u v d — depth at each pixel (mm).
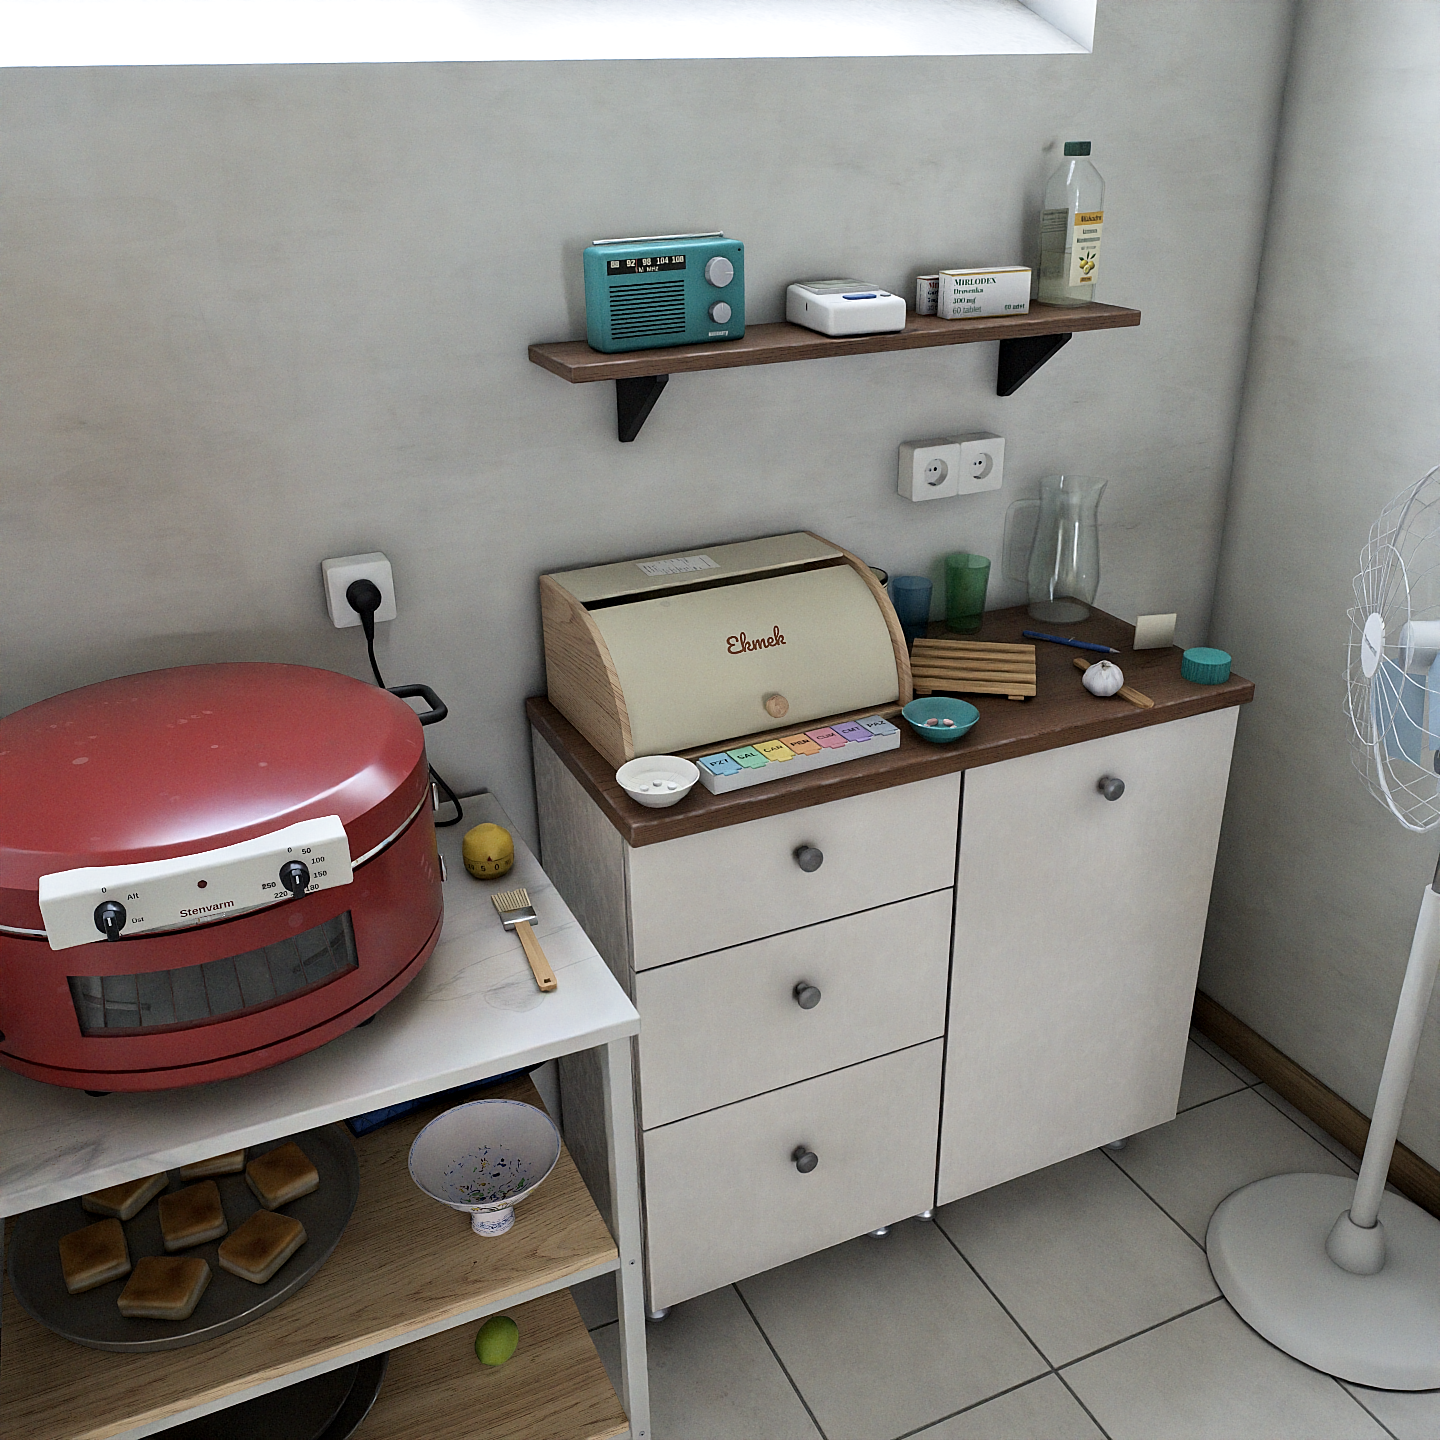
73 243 1434
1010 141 1836
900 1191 1966
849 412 1890
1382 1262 1966
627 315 1588
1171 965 2027
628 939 1622
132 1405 1366
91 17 1466
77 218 1427
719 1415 1823
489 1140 1603
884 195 1790
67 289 1448
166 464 1553
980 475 1987
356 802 1275
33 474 1501
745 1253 1881
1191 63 1905
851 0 1851
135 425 1524
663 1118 1726
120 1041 1221
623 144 1629
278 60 1454
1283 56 1962
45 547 1534
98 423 1508
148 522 1568
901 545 2009
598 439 1755
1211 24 1895
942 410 1951
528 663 1832
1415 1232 2039
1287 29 1948
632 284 1577
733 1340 1931
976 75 1780
